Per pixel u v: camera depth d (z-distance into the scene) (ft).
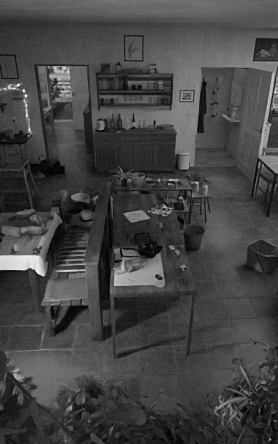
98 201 12.134
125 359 9.661
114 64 20.840
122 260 9.762
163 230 11.339
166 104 21.442
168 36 20.269
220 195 19.859
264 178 18.718
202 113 26.623
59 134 31.936
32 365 9.454
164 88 21.126
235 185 21.243
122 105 21.273
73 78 31.486
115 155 22.056
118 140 21.610
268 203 18.959
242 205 18.695
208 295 12.106
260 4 6.660
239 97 24.042
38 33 19.840
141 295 8.635
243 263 13.856
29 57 20.412
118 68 20.960
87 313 11.255
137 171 22.833
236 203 18.914
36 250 10.105
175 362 9.597
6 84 21.056
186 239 14.461
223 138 28.215
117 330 10.615
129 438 4.154
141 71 20.608
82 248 12.128
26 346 10.032
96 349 9.960
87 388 6.531
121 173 14.575
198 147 28.470
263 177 18.841
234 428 7.981
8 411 8.289
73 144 29.002
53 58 20.506
